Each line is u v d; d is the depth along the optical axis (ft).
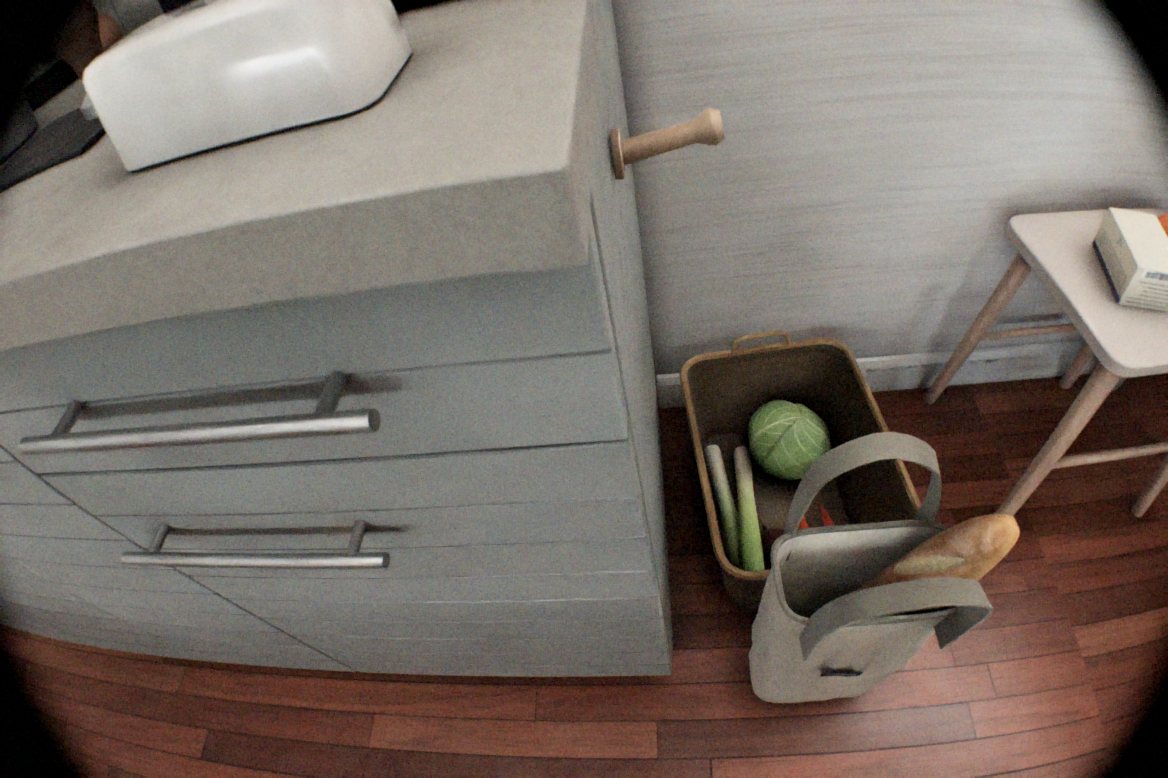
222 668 3.262
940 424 3.580
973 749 2.404
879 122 2.436
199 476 1.273
